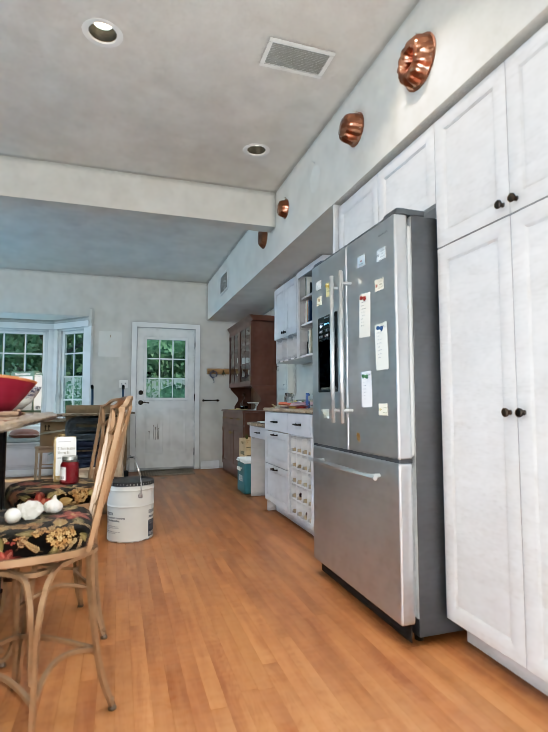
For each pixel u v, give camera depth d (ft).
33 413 6.908
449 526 6.300
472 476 5.942
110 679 5.524
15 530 4.312
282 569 9.145
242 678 5.539
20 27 7.537
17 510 4.527
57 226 16.056
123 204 12.194
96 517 4.535
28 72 8.564
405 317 6.525
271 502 13.556
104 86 8.948
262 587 8.259
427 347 6.601
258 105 9.529
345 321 7.933
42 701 5.120
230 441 21.554
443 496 6.521
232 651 6.140
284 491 12.588
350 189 9.113
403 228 6.610
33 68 8.462
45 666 5.799
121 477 11.854
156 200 12.458
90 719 4.828
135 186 12.316
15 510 4.513
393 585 6.407
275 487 13.308
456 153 6.348
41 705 5.052
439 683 5.433
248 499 15.733
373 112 8.261
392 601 6.422
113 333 22.180
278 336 16.513
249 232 16.139
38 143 10.911
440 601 6.399
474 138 6.028
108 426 5.721
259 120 10.037
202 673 5.643
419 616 6.298
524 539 5.140
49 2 7.067
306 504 11.297
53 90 9.060
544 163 5.018
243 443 18.267
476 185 5.977
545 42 5.012
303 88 9.016
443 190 6.556
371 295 7.123
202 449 23.081
